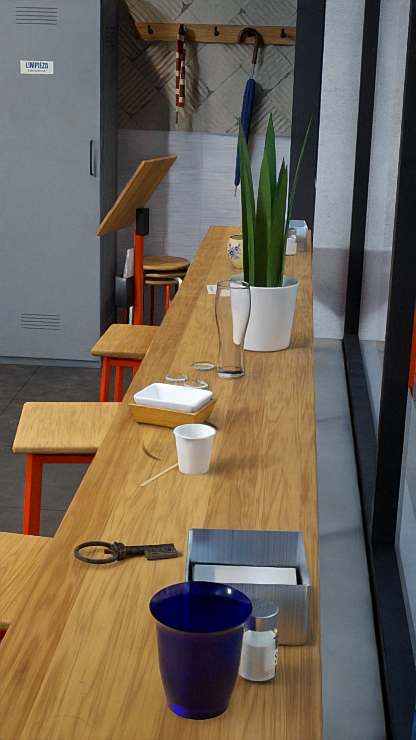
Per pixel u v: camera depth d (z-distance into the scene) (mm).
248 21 5615
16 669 1138
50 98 5296
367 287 3978
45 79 5272
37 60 5249
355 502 2620
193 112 5771
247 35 5613
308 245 3494
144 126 5812
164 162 3856
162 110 5781
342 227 3923
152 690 1110
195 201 5906
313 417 1922
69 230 5477
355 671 1919
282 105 5723
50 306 5599
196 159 5840
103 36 5260
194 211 5922
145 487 1606
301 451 1763
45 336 5648
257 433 1837
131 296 3976
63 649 1179
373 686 1875
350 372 3525
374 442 2922
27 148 5375
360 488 2749
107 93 5456
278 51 5646
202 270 3079
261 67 5676
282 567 1318
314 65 3932
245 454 1743
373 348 3990
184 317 2567
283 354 2294
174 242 5980
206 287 2875
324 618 2092
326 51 3753
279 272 2306
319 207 3909
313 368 2207
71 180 5404
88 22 5179
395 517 2317
